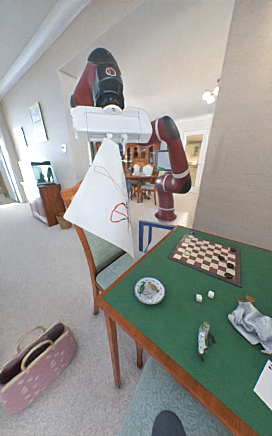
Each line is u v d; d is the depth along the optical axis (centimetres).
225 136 91.4
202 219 117.8
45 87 193.9
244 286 51.4
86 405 68.7
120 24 111.9
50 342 69.0
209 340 32.8
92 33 125.8
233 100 83.8
